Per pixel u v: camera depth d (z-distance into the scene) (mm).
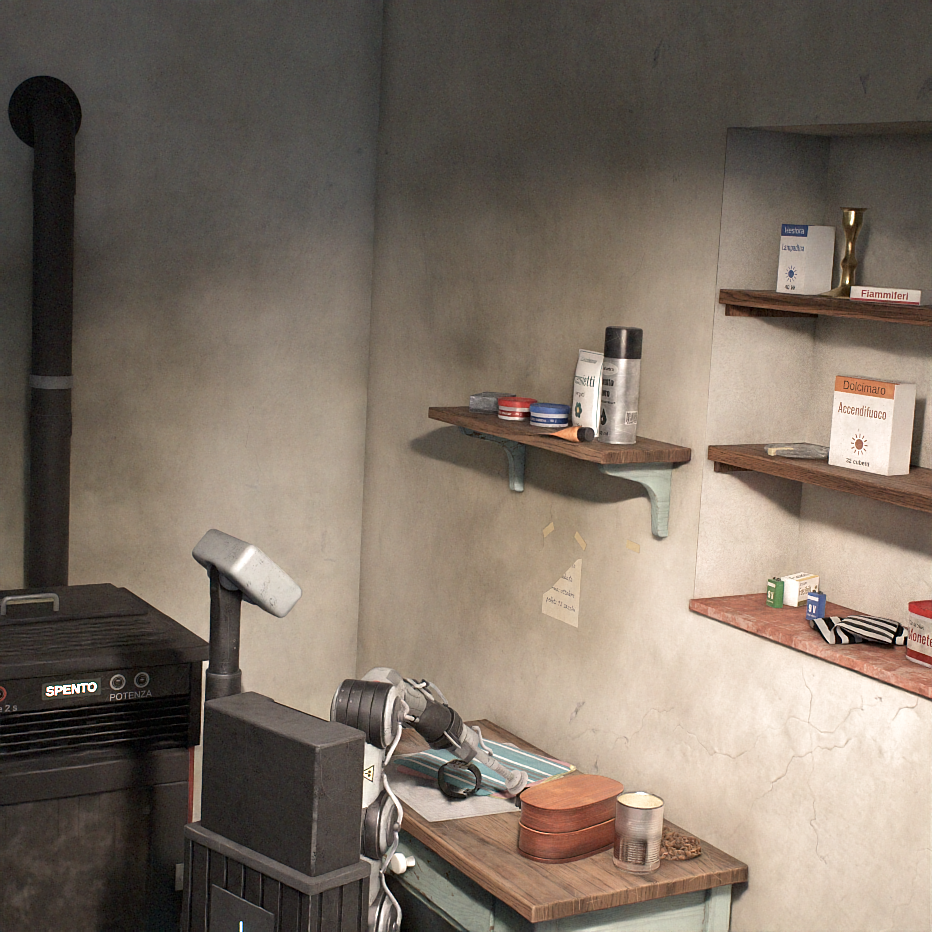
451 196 3487
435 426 3575
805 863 2588
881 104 2400
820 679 2548
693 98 2777
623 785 3009
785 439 2864
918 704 2373
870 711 2457
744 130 2721
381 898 2430
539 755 3153
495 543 3373
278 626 3831
